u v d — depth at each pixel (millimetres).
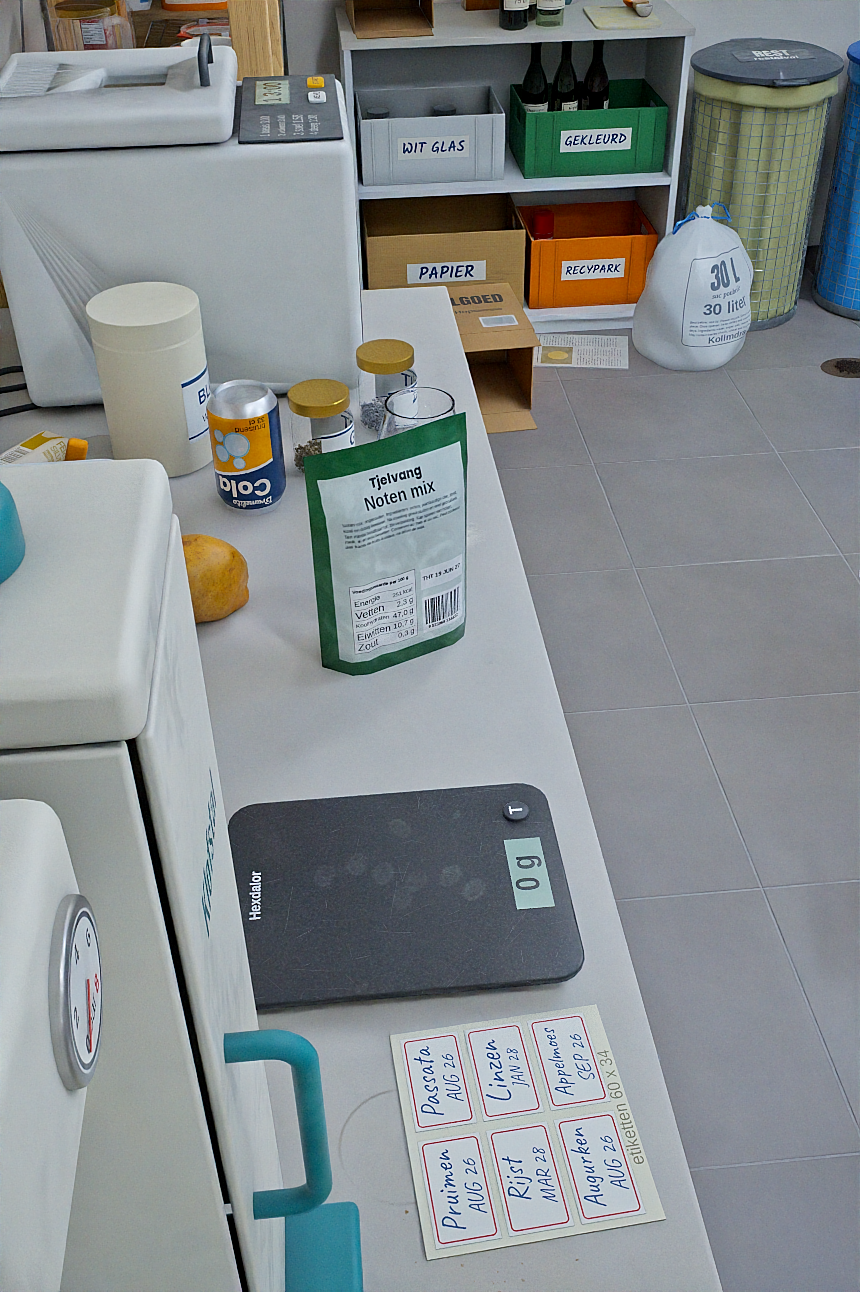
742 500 2972
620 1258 651
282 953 784
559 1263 649
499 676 1023
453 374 1456
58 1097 256
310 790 923
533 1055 744
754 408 3332
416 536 979
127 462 387
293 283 1322
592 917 826
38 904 255
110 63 1353
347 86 3250
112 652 312
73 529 357
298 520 1213
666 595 2677
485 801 886
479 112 3642
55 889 266
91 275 1297
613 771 2258
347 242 1302
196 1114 412
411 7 3463
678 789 2219
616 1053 746
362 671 1024
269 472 1196
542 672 1026
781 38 3663
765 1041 1815
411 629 1024
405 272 3587
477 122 3382
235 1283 478
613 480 3054
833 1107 1732
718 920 1989
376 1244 659
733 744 2308
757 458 3126
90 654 312
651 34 3238
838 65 3357
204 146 1243
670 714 2377
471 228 3860
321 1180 482
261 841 859
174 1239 455
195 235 1283
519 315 3263
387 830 865
